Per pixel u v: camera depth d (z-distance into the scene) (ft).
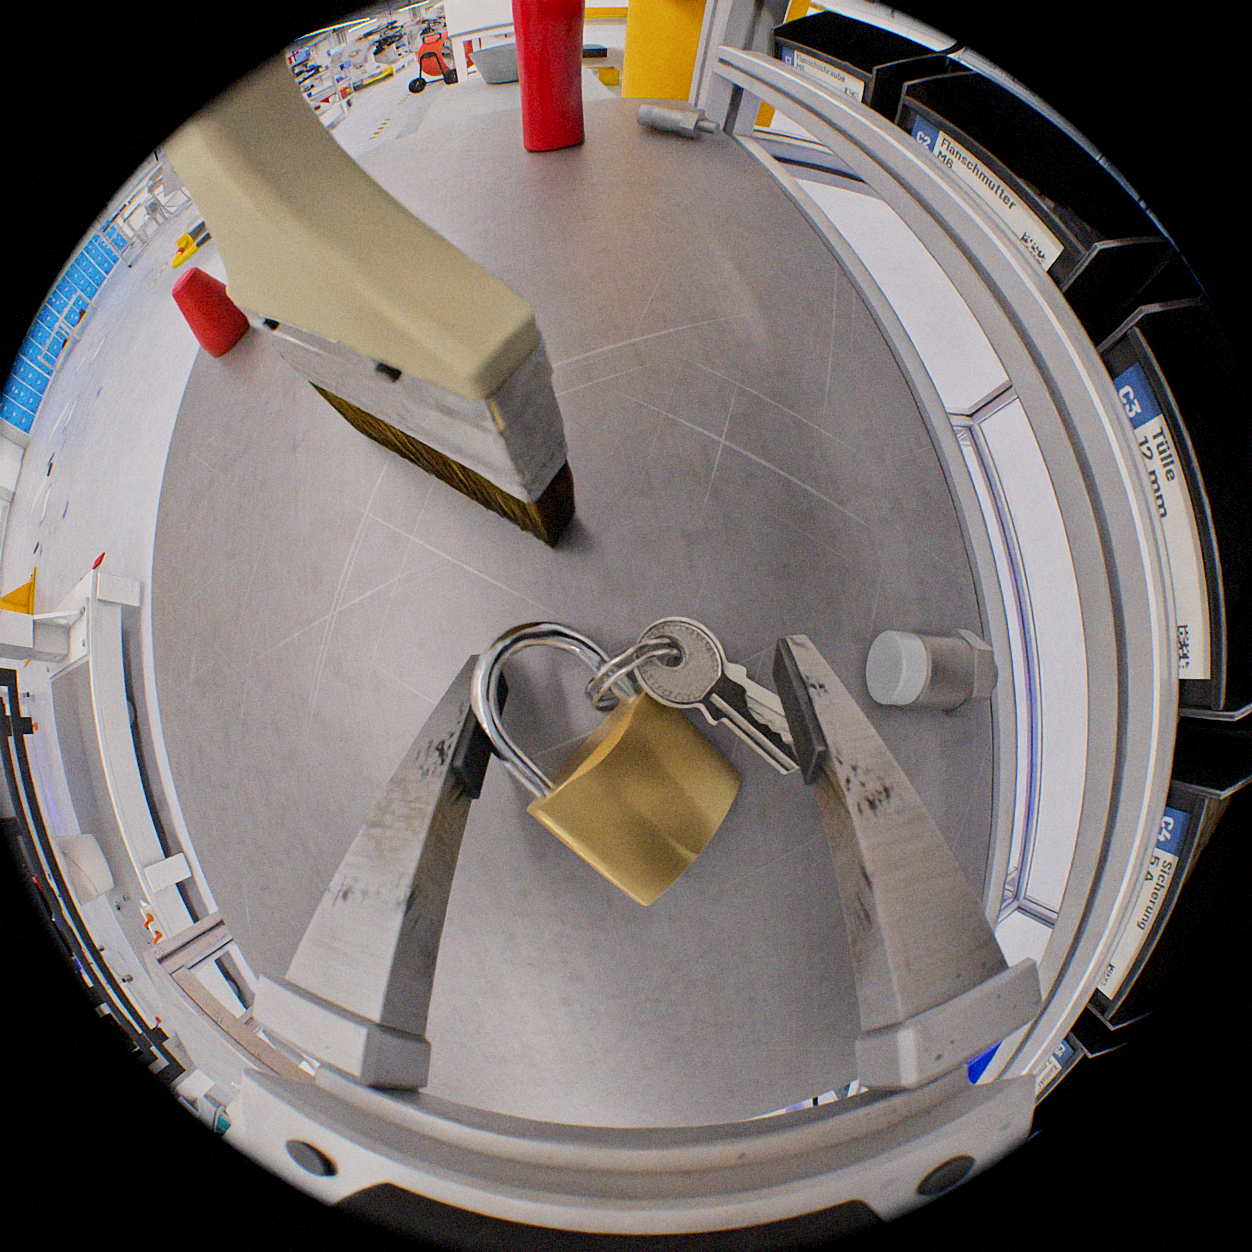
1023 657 2.399
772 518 0.389
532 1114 0.303
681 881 0.355
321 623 0.362
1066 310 0.182
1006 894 2.303
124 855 1.572
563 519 0.351
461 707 0.288
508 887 0.347
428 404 0.170
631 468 0.388
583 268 0.412
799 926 0.353
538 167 0.438
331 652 0.360
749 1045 0.332
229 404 0.380
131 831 1.743
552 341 0.399
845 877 0.191
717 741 0.368
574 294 0.407
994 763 0.457
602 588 0.377
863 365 0.415
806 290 0.424
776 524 0.389
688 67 0.812
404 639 0.365
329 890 0.168
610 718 0.334
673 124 0.430
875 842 0.177
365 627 0.364
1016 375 0.256
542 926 0.344
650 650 0.330
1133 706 0.178
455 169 0.437
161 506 0.362
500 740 0.279
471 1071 0.311
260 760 0.344
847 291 0.429
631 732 0.308
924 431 0.411
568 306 0.405
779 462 0.395
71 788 1.504
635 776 0.299
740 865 0.358
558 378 0.394
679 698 0.309
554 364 0.396
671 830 0.299
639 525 0.383
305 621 0.361
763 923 0.352
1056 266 0.170
